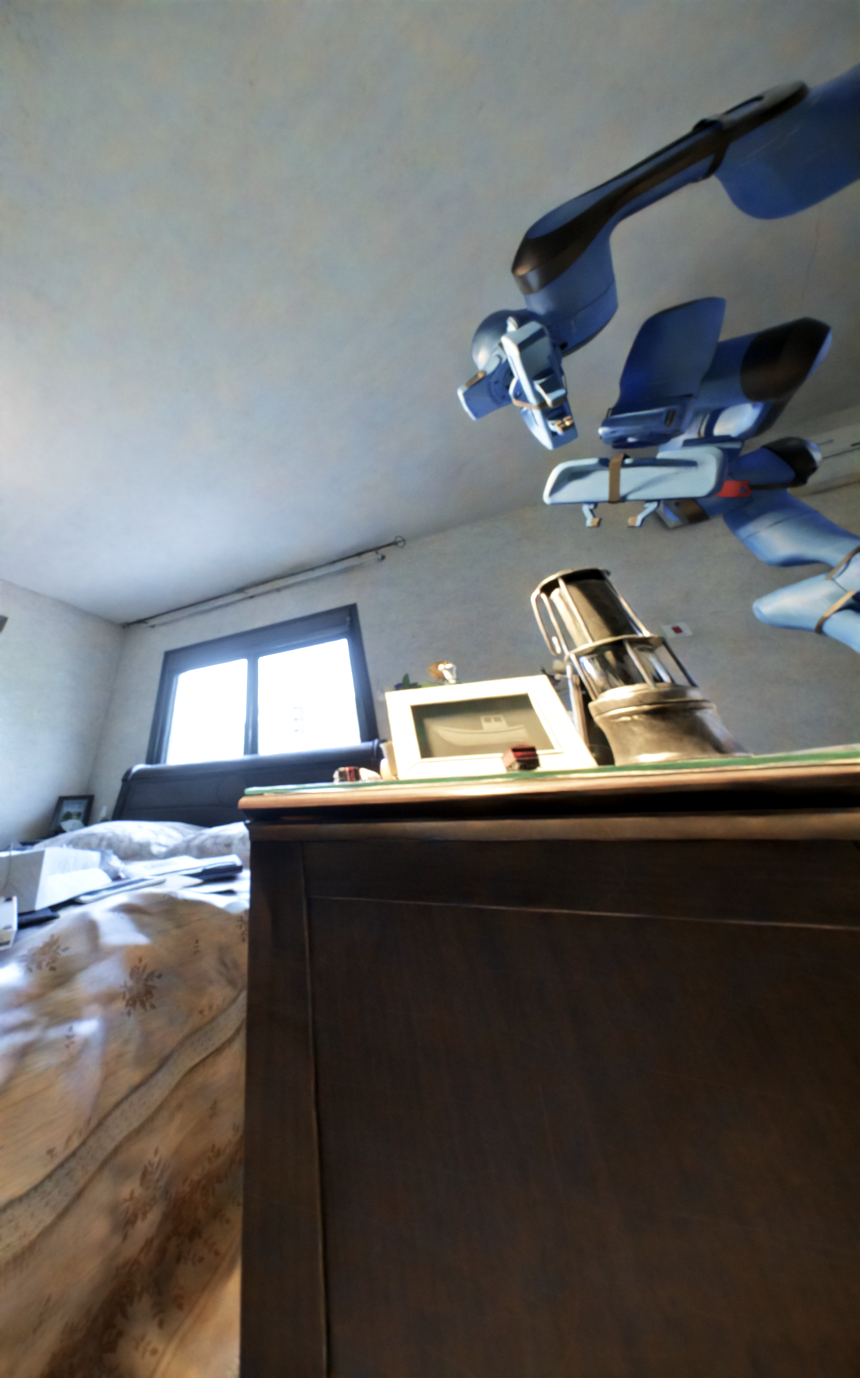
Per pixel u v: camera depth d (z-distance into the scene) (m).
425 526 2.583
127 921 0.714
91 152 1.047
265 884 0.354
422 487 2.252
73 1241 0.462
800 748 1.409
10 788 2.526
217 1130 0.646
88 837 1.817
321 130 1.030
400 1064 0.261
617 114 1.028
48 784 2.729
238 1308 0.503
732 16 0.904
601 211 0.434
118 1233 0.503
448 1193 0.226
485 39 0.917
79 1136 0.488
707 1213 0.189
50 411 1.720
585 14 0.893
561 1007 0.242
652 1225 0.194
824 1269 0.171
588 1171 0.209
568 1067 0.229
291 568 2.979
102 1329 0.468
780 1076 0.198
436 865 0.303
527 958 0.259
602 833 0.268
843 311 1.493
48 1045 0.505
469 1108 0.239
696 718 0.317
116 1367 0.453
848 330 1.558
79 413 1.735
